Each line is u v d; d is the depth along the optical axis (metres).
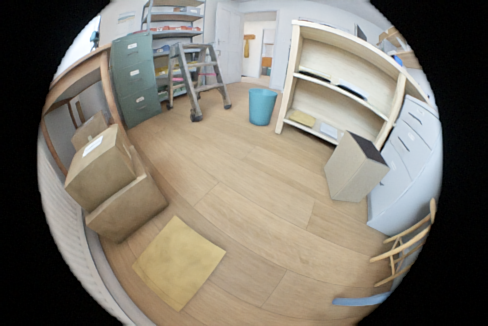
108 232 0.229
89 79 0.217
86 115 0.540
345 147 0.498
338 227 0.416
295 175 0.664
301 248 0.373
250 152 0.790
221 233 0.426
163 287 0.201
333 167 0.593
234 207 0.515
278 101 1.712
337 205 0.508
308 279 0.265
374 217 0.338
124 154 0.292
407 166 0.186
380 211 0.307
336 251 0.330
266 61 5.016
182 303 0.177
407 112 0.177
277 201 0.543
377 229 0.331
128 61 0.604
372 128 0.655
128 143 0.509
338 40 0.366
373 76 0.421
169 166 0.663
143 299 0.130
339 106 0.792
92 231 0.221
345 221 0.432
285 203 0.535
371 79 0.451
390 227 0.251
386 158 0.393
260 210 0.509
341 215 0.461
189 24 1.156
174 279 0.237
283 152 0.809
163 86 1.557
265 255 0.364
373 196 0.425
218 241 0.400
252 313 0.178
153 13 0.458
